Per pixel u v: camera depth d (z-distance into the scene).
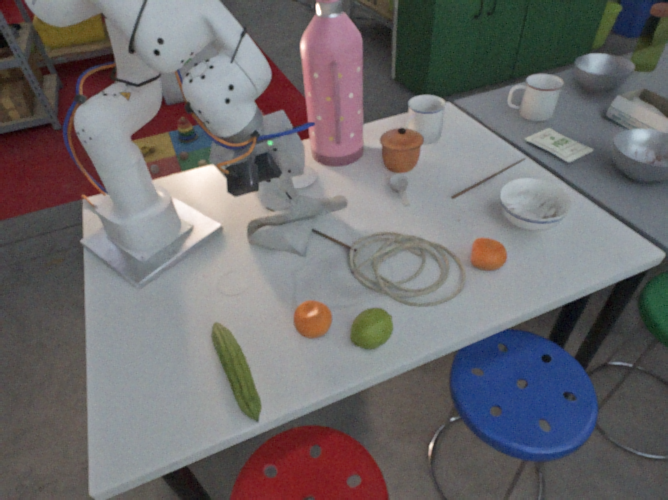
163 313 0.782
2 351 1.655
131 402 0.663
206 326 0.756
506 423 0.890
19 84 2.855
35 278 1.921
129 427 0.635
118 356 0.723
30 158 2.650
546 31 2.898
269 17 4.325
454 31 2.634
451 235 0.883
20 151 2.717
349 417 1.395
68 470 1.329
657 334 1.043
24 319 1.760
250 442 1.357
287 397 0.654
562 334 1.018
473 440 1.323
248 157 0.652
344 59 0.906
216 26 0.579
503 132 1.149
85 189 2.384
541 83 1.185
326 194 1.003
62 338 1.682
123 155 0.757
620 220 0.901
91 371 0.706
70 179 2.462
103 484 0.582
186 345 0.730
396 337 0.718
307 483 0.831
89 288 0.836
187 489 0.770
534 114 1.165
